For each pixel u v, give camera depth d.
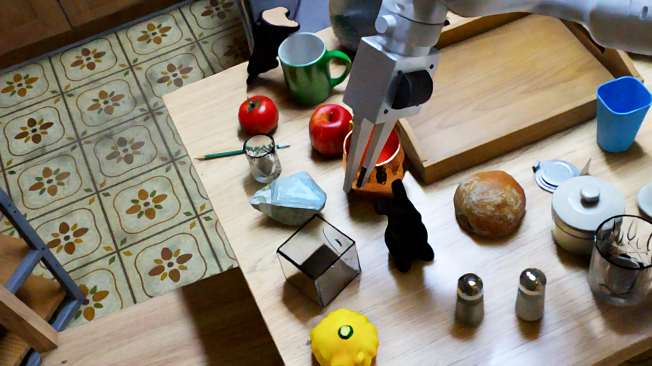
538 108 1.254
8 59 2.637
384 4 0.916
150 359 1.422
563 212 1.056
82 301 2.062
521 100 1.269
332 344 1.013
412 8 0.887
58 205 2.278
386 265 1.127
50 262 1.909
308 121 1.318
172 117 1.367
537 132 1.210
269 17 1.290
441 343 1.043
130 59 2.622
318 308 1.100
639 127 1.152
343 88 1.353
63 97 2.552
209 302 1.477
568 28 1.351
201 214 2.188
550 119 1.198
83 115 2.490
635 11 0.712
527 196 1.166
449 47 1.365
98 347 1.452
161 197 2.245
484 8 0.814
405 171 1.169
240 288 1.486
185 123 1.354
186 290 1.500
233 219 1.215
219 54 2.580
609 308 1.043
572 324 1.036
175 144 2.363
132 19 2.719
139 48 2.650
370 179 1.136
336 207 1.202
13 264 1.848
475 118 1.260
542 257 1.101
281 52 1.300
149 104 2.481
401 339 1.054
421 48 0.921
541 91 1.275
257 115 1.276
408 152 1.227
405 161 1.160
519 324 1.045
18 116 2.525
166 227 2.177
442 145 1.235
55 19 2.531
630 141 1.172
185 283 2.057
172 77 2.543
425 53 0.932
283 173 1.257
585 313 1.043
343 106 1.328
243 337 1.423
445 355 1.032
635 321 1.027
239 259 1.168
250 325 1.435
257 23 1.286
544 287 0.988
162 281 2.071
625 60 1.228
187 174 2.284
